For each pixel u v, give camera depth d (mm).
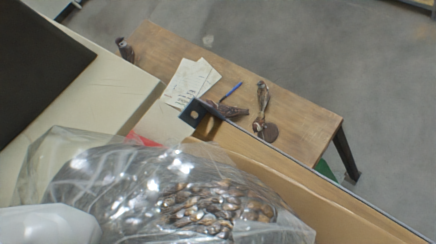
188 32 2714
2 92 520
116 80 566
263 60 2466
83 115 552
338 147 1514
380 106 2141
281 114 1397
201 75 1553
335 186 447
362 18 2421
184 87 1547
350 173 1869
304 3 2584
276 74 2397
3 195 523
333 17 2478
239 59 2515
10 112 538
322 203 291
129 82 559
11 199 518
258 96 1400
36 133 555
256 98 1452
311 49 2415
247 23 2627
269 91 1451
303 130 1349
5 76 514
